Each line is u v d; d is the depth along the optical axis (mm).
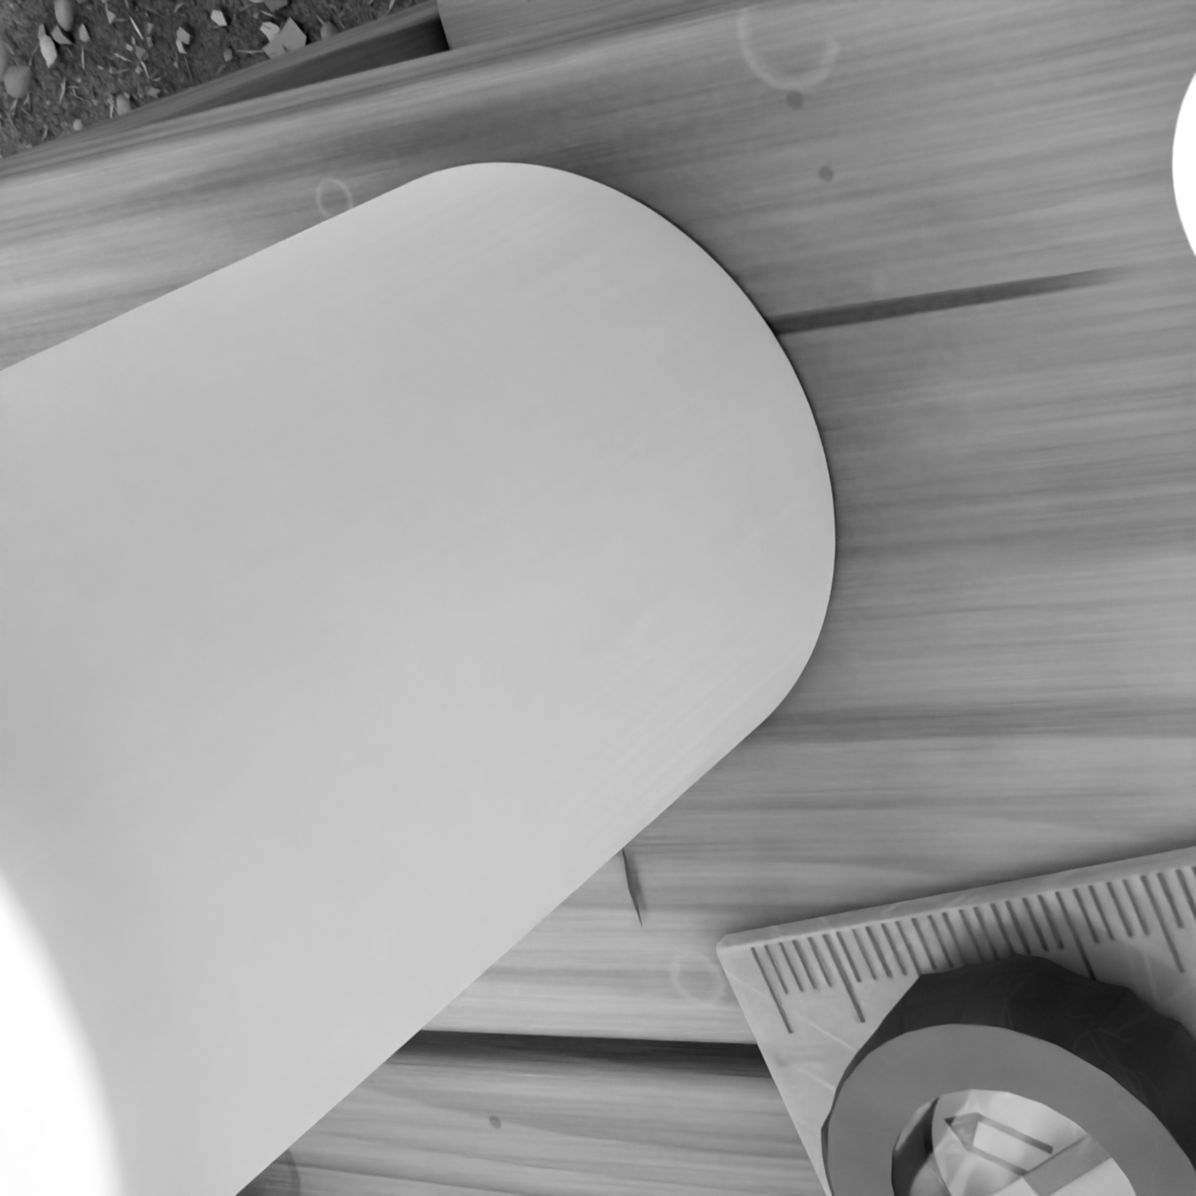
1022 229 263
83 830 195
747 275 282
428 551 233
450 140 296
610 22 302
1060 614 278
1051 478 272
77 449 221
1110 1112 279
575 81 285
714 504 266
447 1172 367
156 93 1363
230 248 320
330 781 216
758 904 316
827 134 271
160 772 202
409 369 246
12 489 214
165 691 206
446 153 297
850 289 276
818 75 268
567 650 244
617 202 284
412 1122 366
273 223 315
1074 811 287
